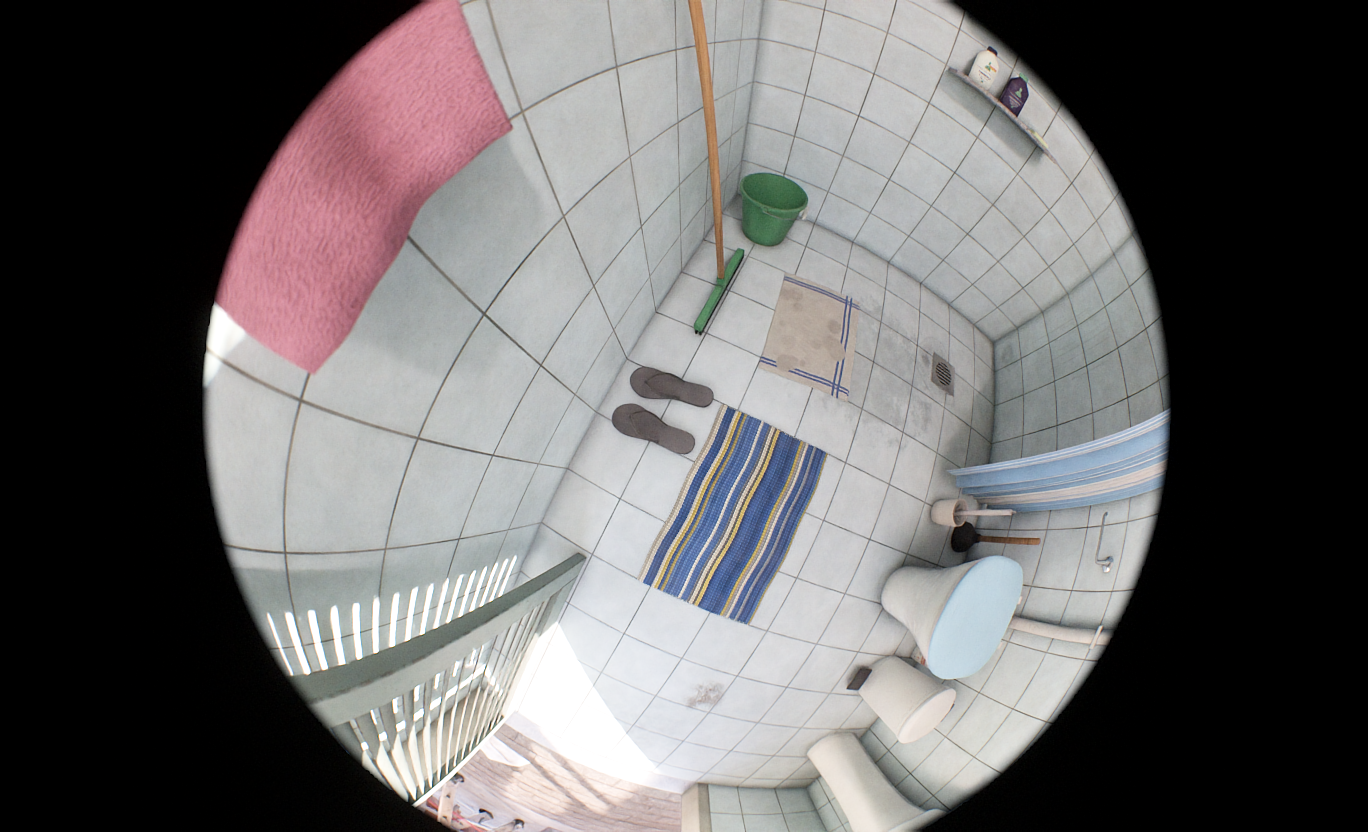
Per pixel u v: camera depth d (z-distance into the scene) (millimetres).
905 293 1063
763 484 867
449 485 396
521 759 509
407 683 120
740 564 807
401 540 295
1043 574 335
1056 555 313
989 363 985
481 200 243
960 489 844
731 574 799
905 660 669
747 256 1086
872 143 646
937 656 337
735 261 1017
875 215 931
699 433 913
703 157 696
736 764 565
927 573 615
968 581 383
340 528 173
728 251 1092
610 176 430
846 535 825
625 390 948
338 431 169
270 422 69
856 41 284
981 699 240
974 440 892
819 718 625
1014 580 358
